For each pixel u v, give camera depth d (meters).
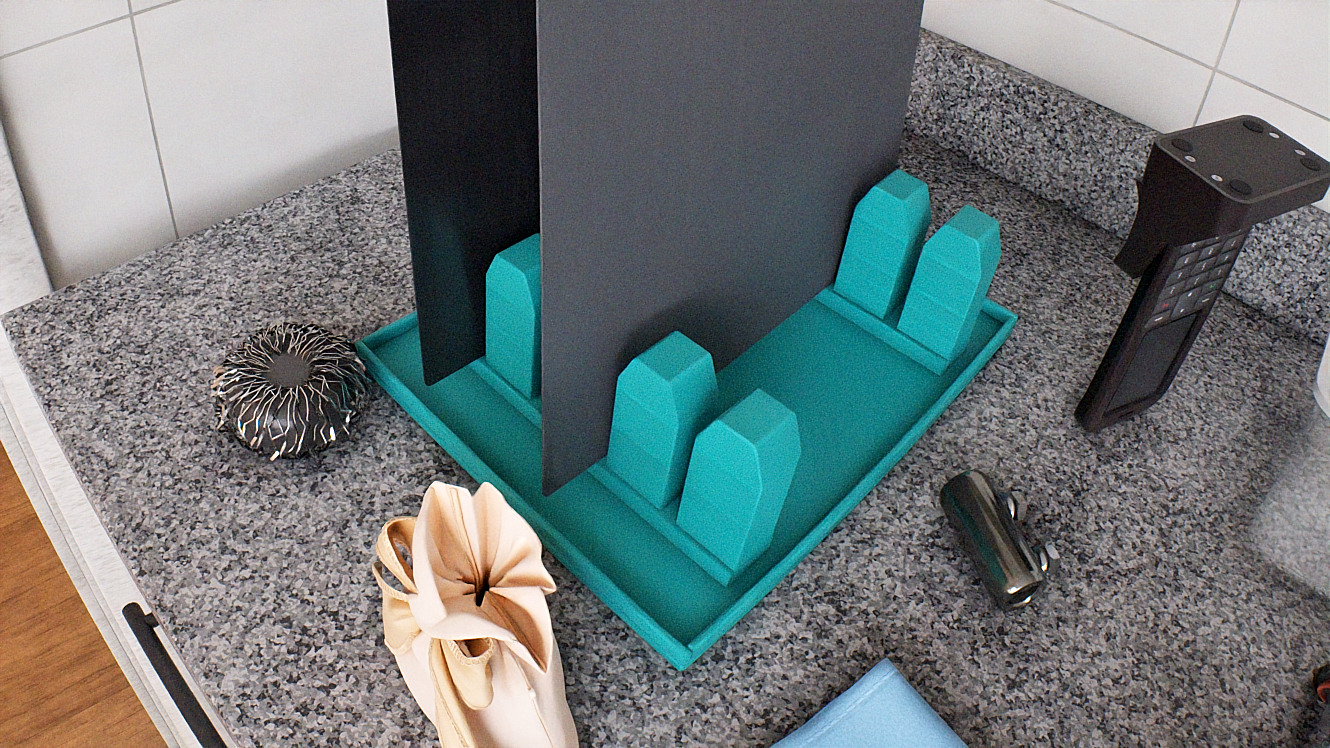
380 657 0.329
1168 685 0.283
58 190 0.545
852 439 0.403
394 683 0.320
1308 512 0.336
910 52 0.446
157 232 0.603
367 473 0.405
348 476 0.404
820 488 0.381
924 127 0.621
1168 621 0.306
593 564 0.348
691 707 0.306
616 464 0.380
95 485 0.396
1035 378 0.431
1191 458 0.374
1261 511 0.342
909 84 0.458
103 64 0.532
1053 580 0.333
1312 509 0.337
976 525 0.341
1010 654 0.307
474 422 0.422
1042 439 0.398
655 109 0.325
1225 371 0.418
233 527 0.380
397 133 0.703
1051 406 0.414
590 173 0.314
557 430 0.359
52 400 0.439
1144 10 0.487
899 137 0.472
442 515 0.290
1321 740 0.250
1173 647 0.296
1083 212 0.538
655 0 0.304
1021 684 0.296
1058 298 0.480
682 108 0.335
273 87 0.616
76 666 1.144
